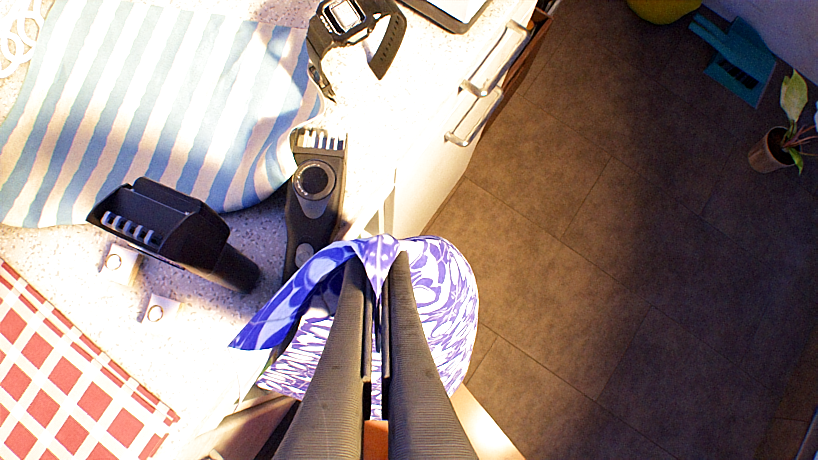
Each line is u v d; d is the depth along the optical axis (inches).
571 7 60.17
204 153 16.80
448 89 17.84
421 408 2.66
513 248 53.08
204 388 15.25
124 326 15.57
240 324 15.73
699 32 56.40
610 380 50.35
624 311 51.99
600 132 56.46
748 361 51.19
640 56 59.00
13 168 16.26
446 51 18.14
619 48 59.12
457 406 48.86
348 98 17.58
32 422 14.54
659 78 58.43
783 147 52.31
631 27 59.91
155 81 17.46
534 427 49.09
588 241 53.54
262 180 15.40
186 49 17.78
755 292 52.93
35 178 16.43
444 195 49.39
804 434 44.10
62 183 16.20
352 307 3.25
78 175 16.33
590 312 51.85
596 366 50.62
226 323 15.72
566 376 50.31
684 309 52.24
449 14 17.25
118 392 14.81
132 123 17.03
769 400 50.30
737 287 52.99
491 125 56.13
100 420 14.60
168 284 15.92
